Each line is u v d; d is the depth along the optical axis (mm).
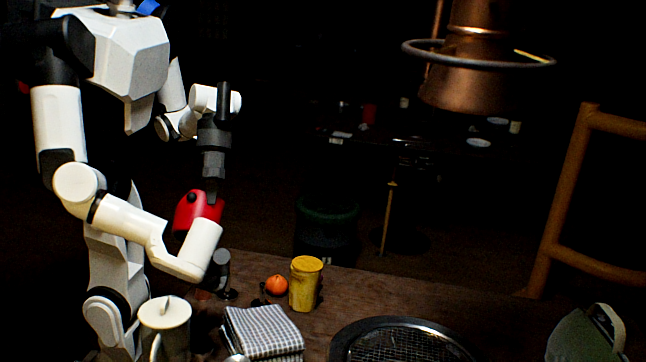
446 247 3384
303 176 4311
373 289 1539
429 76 972
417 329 1384
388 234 3427
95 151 1321
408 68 7476
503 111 920
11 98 5418
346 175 3827
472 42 900
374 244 3350
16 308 2516
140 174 4101
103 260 1457
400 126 3256
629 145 5847
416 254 3272
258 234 3358
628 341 1403
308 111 6164
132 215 1054
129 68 1168
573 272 3212
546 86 7330
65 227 3259
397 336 1411
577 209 4102
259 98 6402
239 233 3352
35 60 1011
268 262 1633
